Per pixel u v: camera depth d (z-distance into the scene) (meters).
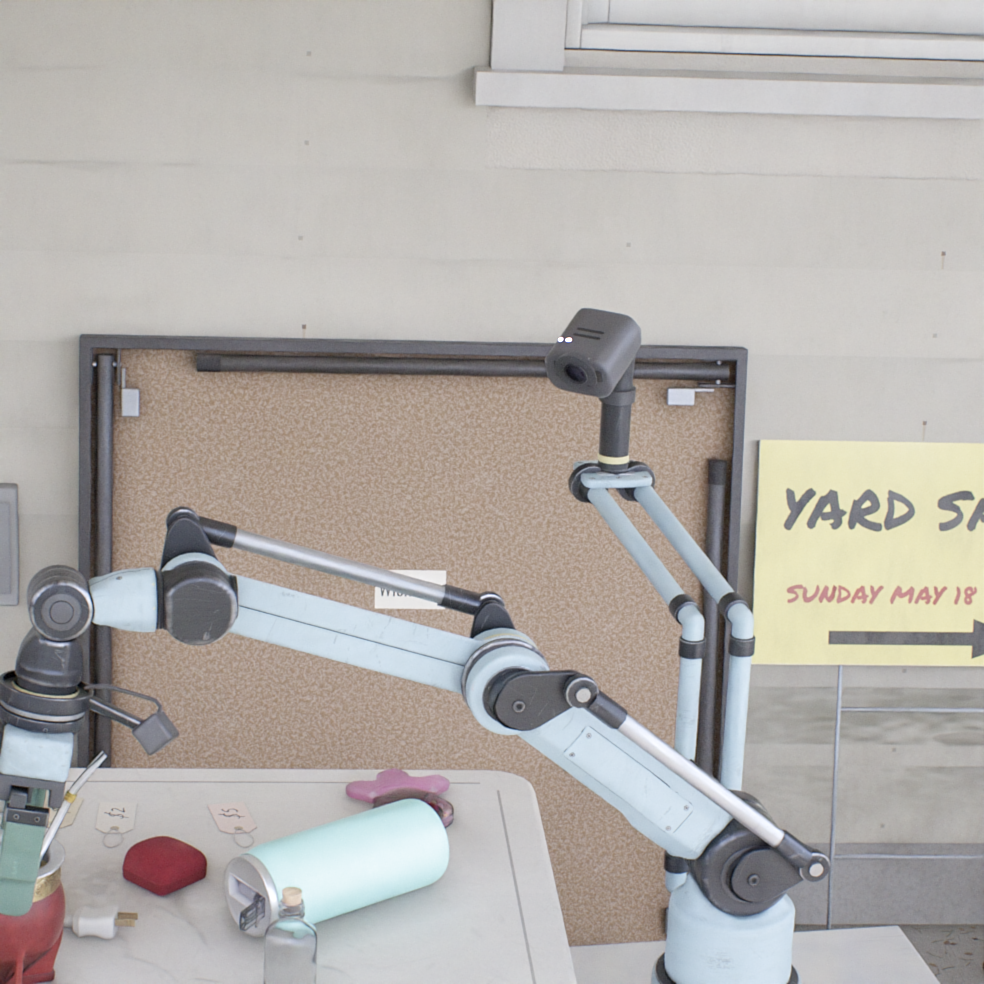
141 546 3.565
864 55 3.505
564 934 2.264
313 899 2.214
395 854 2.264
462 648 2.154
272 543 2.133
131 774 2.510
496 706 2.112
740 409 3.581
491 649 2.141
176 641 3.590
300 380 3.547
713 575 2.439
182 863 2.294
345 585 3.597
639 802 2.185
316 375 3.548
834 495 3.661
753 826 2.175
